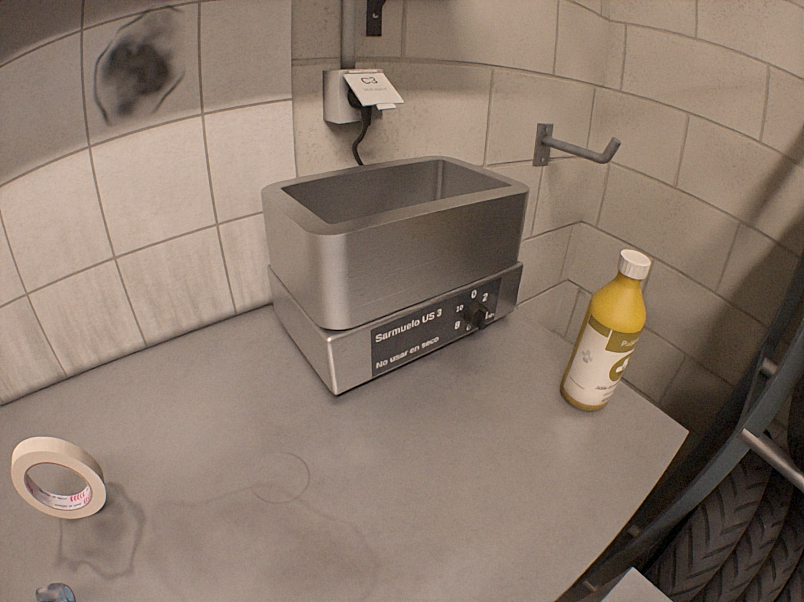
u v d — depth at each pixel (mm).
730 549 392
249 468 355
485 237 455
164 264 457
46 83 243
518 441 397
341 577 270
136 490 307
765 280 631
